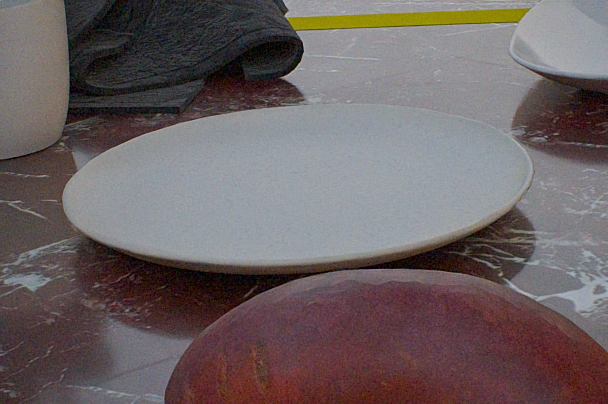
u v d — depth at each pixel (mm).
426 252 720
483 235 734
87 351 646
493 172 785
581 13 1040
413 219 734
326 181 787
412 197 760
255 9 1003
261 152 837
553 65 936
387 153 822
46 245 758
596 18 1038
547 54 952
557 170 809
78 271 726
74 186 780
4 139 874
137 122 930
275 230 732
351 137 851
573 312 651
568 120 883
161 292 697
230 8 1005
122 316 676
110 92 967
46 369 633
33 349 651
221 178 802
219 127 864
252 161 824
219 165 822
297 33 1097
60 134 907
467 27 1083
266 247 714
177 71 984
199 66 986
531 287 677
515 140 857
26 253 750
